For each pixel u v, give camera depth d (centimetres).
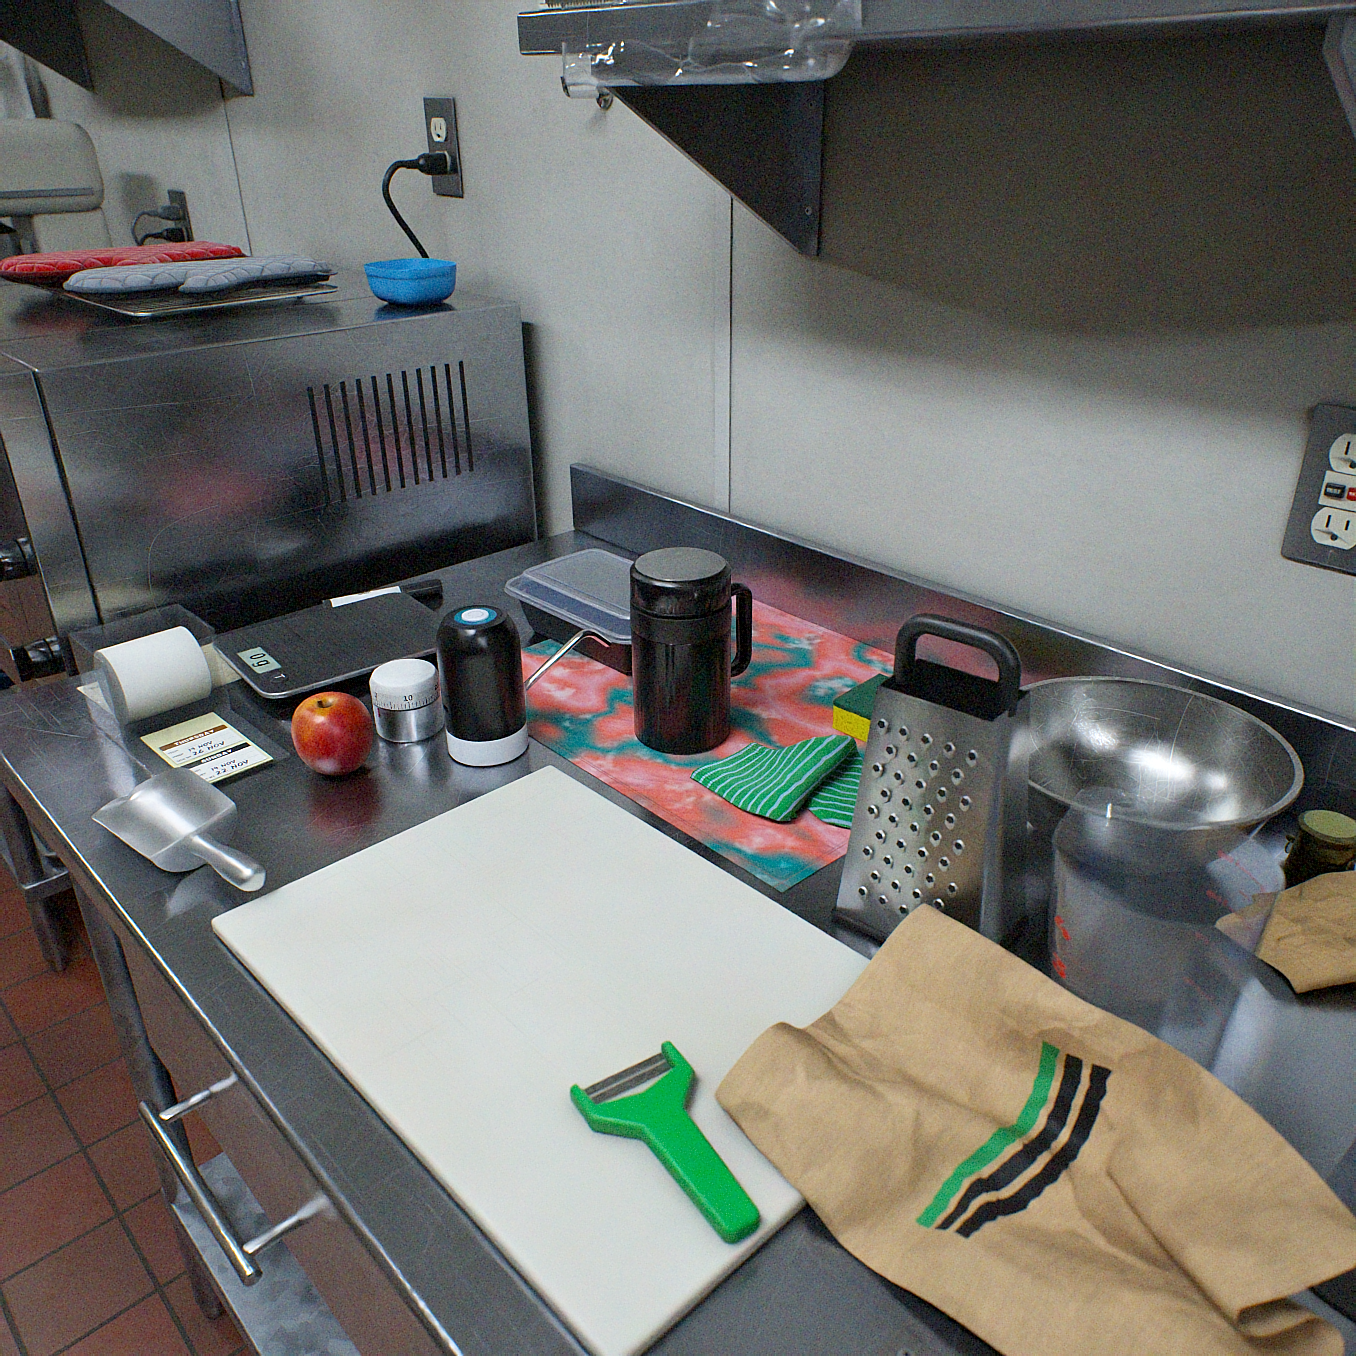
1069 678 96.0
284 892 84.2
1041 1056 65.8
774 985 74.7
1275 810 78.4
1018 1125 65.7
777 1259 58.8
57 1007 204.9
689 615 96.7
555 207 141.1
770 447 126.6
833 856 89.0
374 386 137.1
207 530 129.5
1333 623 88.3
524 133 141.1
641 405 140.6
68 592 121.9
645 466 143.7
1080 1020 63.4
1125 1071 62.8
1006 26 63.8
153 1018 91.4
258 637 122.0
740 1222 58.0
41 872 204.8
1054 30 63.4
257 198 199.3
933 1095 64.7
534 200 143.7
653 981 75.2
